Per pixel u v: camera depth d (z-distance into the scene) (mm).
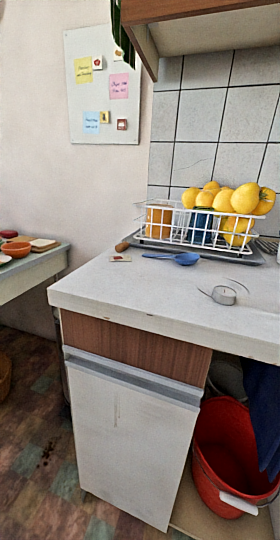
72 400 487
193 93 671
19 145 935
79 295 333
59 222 1017
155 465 474
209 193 603
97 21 683
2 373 1090
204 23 512
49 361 1216
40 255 862
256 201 446
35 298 1275
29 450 819
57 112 829
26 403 986
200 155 727
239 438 718
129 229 912
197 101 675
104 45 693
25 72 813
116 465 531
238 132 670
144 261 491
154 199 775
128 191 853
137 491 545
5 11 758
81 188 915
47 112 842
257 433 530
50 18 721
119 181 850
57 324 752
